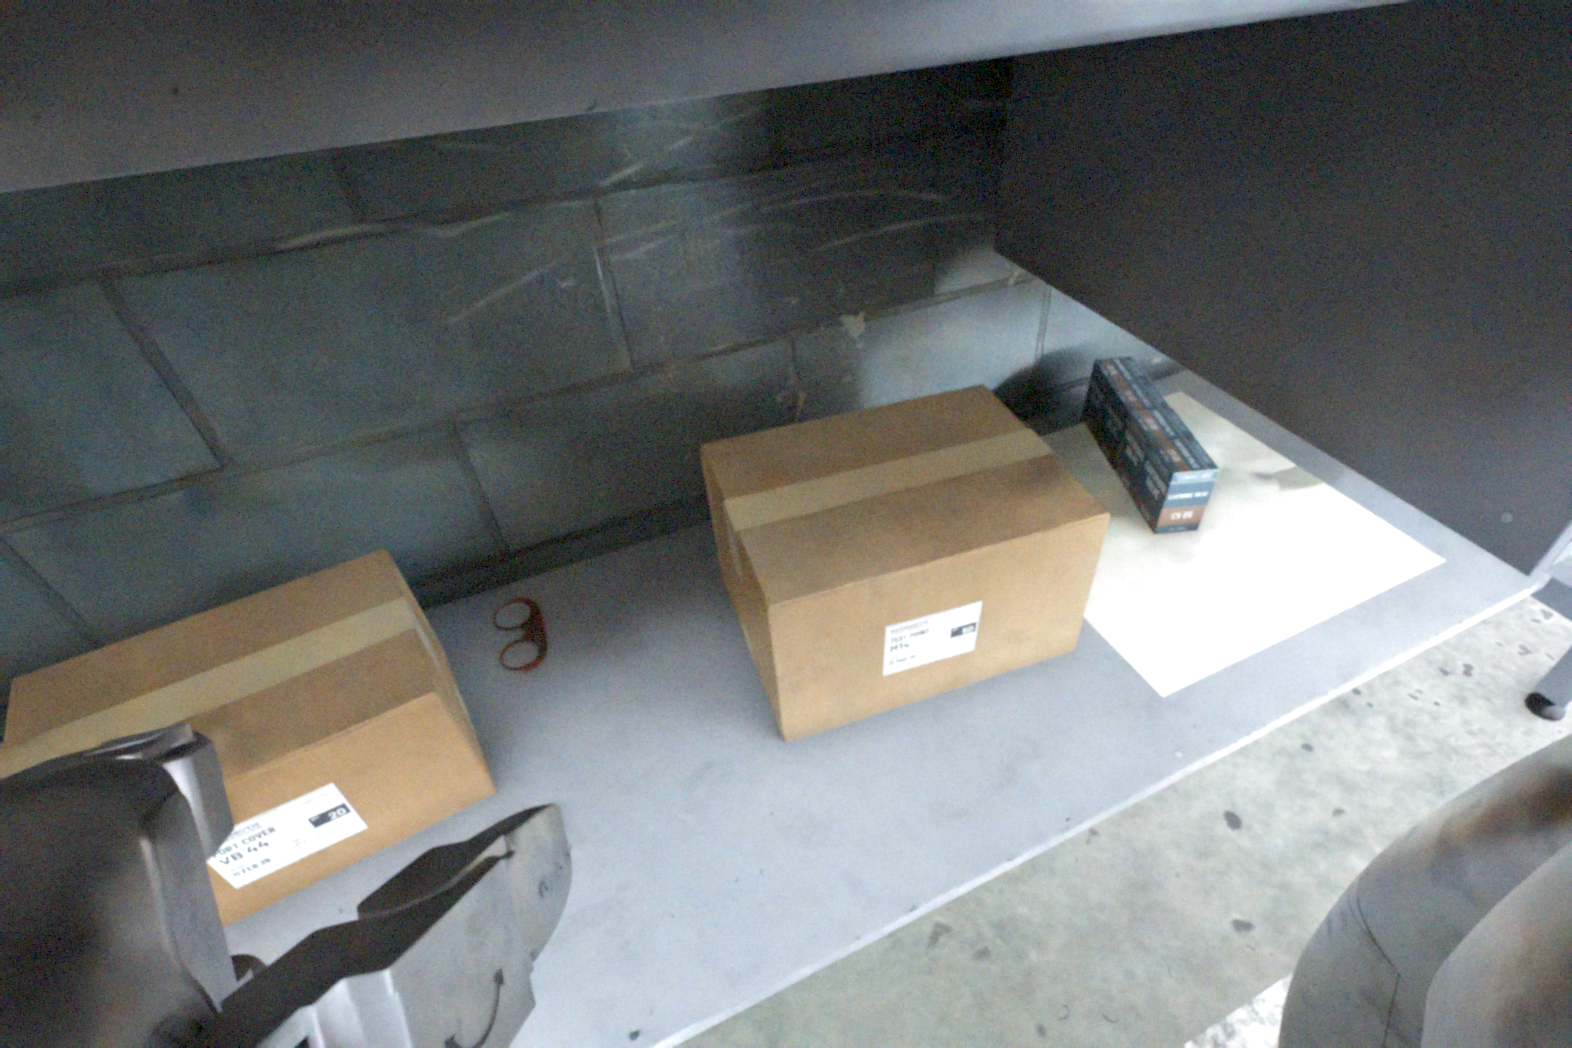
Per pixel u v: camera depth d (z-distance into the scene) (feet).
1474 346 1.650
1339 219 1.816
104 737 2.061
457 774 2.371
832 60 0.442
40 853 0.283
